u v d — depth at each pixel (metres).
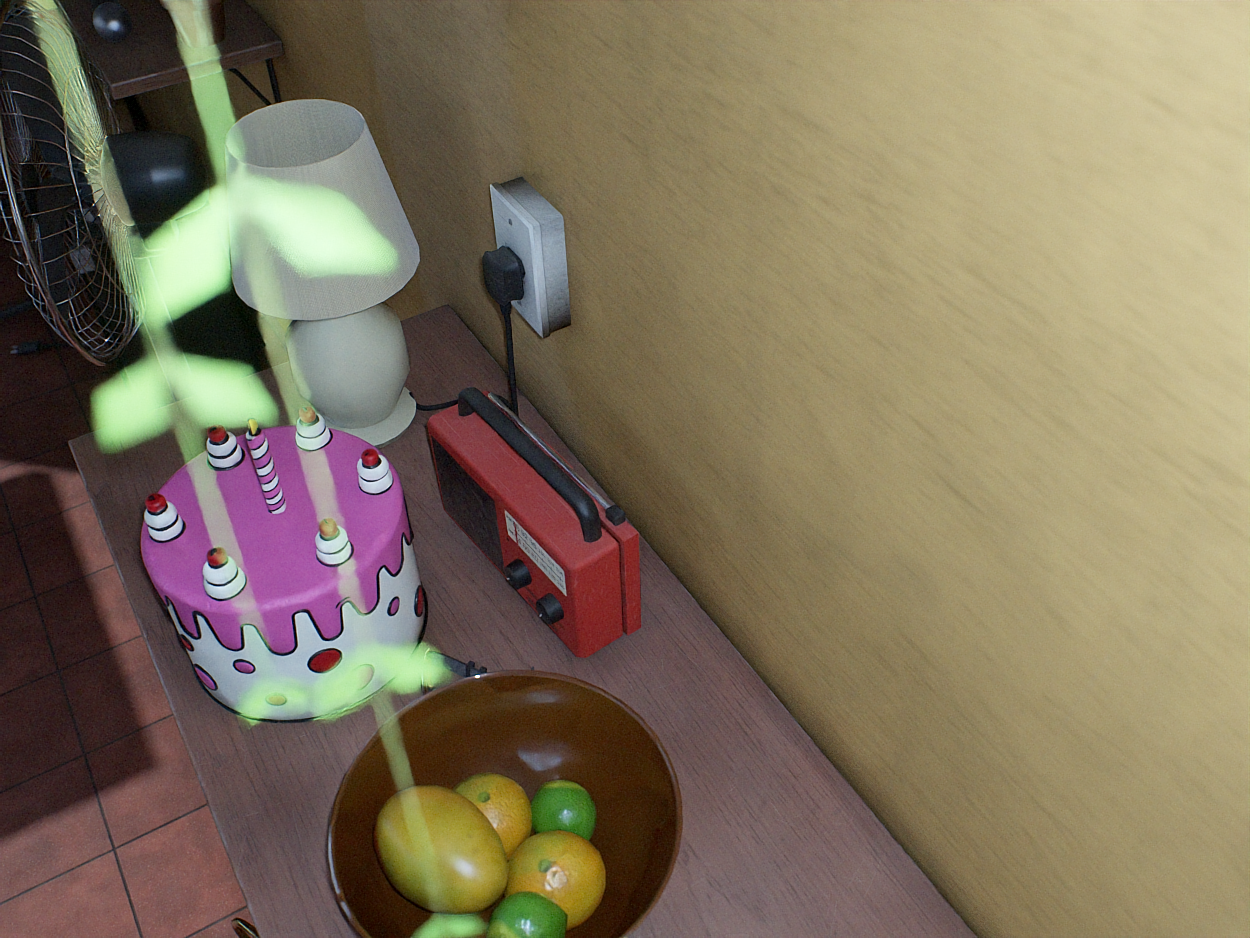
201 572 0.951
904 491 0.747
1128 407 0.557
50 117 1.373
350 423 1.253
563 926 0.816
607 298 1.037
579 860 0.856
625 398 1.087
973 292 0.620
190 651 1.000
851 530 0.822
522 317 1.249
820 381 0.784
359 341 1.187
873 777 0.938
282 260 1.075
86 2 1.807
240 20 1.744
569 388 1.206
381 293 1.118
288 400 1.333
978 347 0.634
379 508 0.995
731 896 0.905
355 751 1.006
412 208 1.447
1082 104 0.514
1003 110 0.555
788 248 0.757
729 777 0.977
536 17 0.948
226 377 0.190
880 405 0.734
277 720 1.028
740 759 0.989
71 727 2.048
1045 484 0.628
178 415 1.321
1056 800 0.730
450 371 1.360
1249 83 0.443
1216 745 0.591
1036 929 0.809
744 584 1.013
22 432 2.596
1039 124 0.539
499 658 1.070
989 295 0.611
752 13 0.696
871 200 0.665
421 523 1.192
